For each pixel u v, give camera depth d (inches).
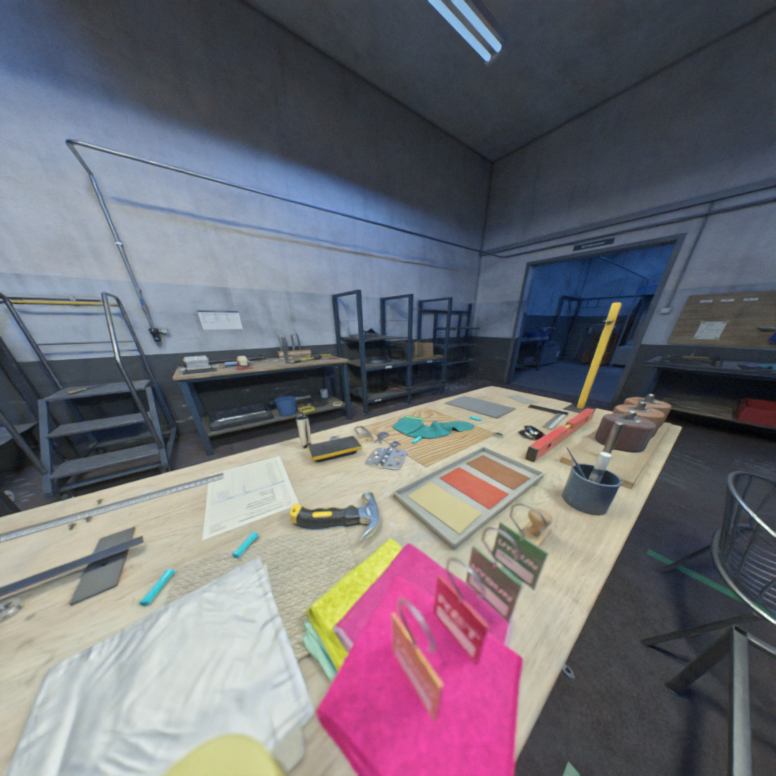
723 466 68.25
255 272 86.41
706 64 77.34
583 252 112.24
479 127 108.26
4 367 60.79
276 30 70.50
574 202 110.36
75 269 63.61
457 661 9.19
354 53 78.23
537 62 81.22
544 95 93.09
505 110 99.61
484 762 7.32
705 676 27.97
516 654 9.67
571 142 106.10
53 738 7.89
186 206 71.48
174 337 79.42
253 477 21.29
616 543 14.83
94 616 11.26
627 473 20.55
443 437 28.38
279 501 18.42
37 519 16.87
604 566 13.44
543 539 14.58
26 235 57.90
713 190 82.10
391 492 19.37
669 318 97.04
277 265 89.61
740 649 20.45
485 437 28.33
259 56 70.22
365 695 8.32
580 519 16.64
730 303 84.71
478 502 18.06
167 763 7.42
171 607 11.40
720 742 23.59
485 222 143.35
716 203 82.28
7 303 57.07
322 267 98.94
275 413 91.68
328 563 13.54
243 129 73.14
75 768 7.33
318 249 95.89
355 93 86.38
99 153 60.05
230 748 4.19
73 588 12.46
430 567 12.61
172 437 76.31
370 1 65.58
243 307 87.72
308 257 94.75
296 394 110.15
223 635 10.37
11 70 50.70
